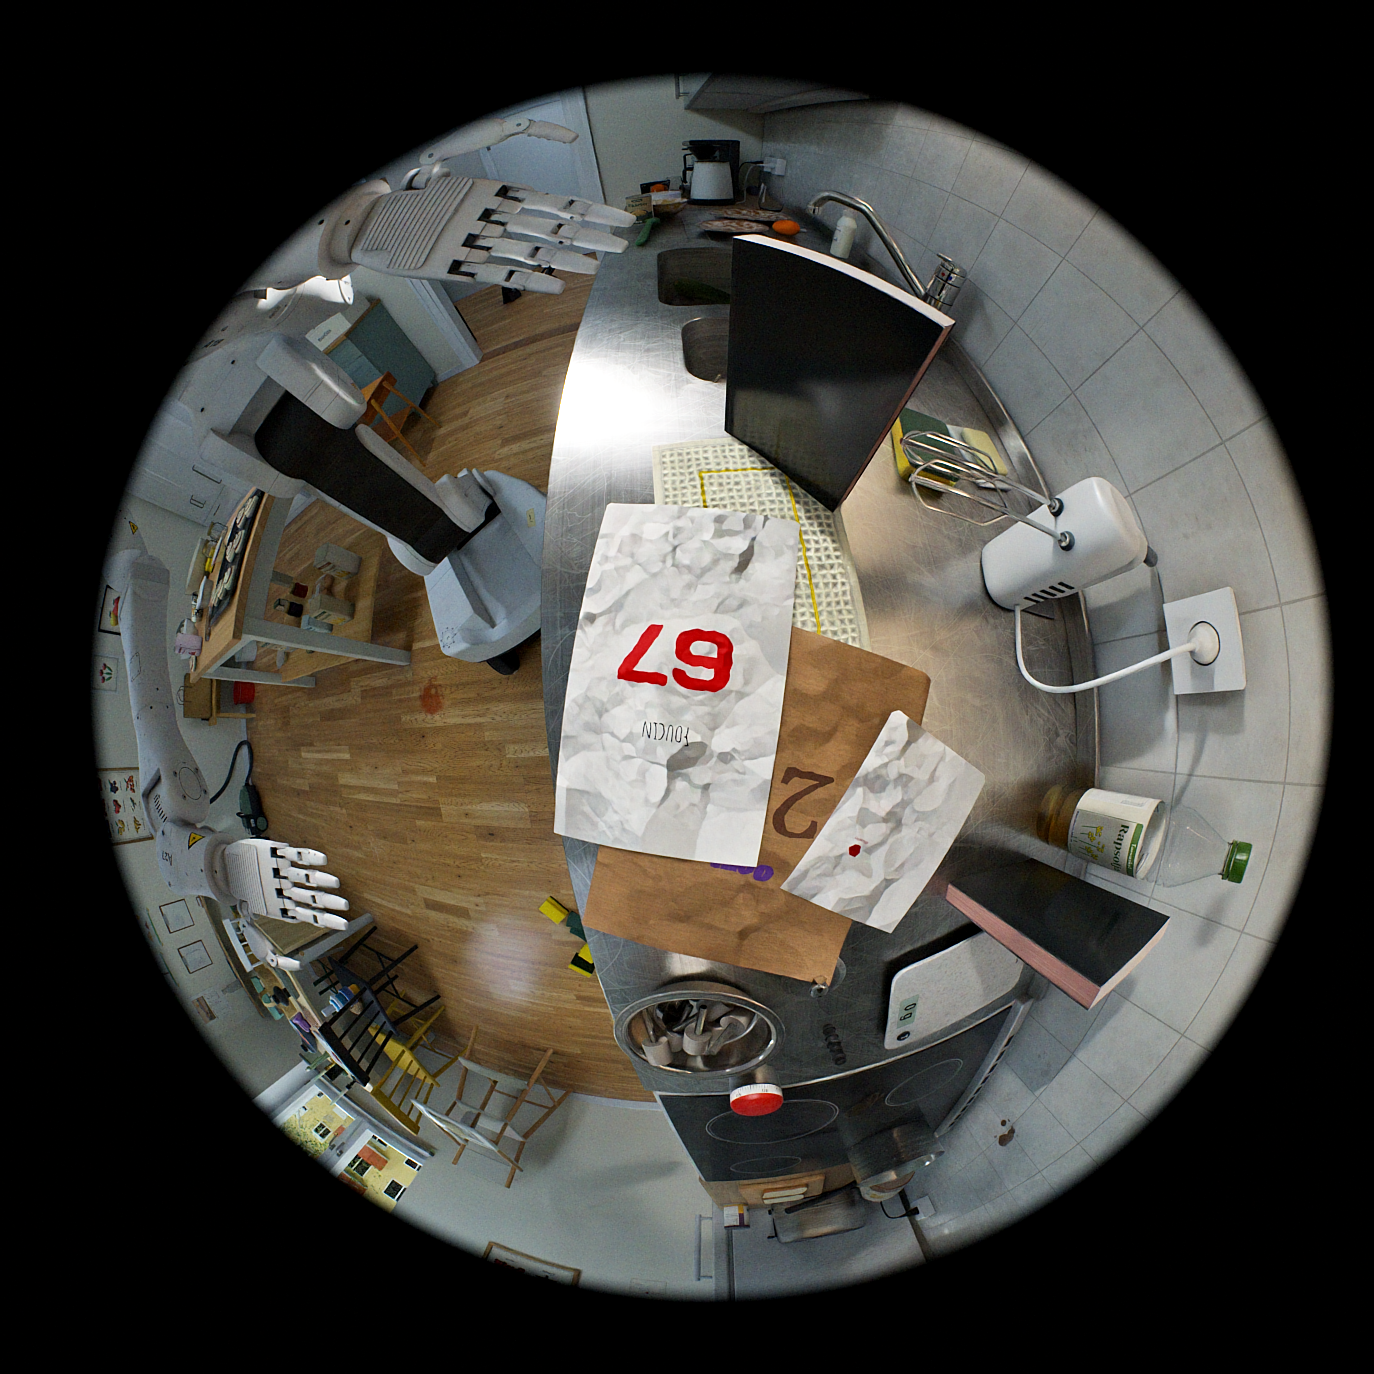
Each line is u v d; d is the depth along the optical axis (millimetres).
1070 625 282
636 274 332
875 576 292
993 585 278
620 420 303
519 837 1150
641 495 296
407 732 1172
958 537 296
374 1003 638
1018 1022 233
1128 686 205
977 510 299
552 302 1361
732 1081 237
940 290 204
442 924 1114
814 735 280
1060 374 158
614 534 292
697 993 225
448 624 817
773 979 268
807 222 375
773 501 293
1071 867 259
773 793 279
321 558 744
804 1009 265
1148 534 142
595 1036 1082
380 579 1217
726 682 280
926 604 291
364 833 1137
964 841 277
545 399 1275
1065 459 221
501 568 906
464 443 1263
